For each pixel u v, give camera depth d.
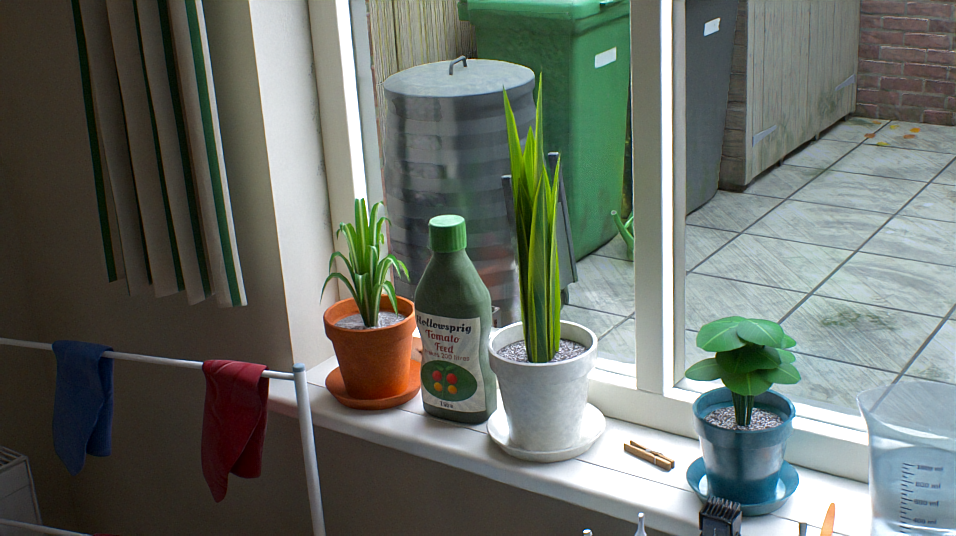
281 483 1.861
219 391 1.610
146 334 1.932
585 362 1.471
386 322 1.677
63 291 2.024
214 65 1.645
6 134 1.970
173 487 2.030
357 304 1.653
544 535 1.585
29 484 2.032
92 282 1.968
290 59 1.648
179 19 1.471
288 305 1.724
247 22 1.584
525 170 1.457
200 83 1.502
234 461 1.624
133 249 1.655
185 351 1.889
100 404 1.697
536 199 1.411
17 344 1.729
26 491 2.027
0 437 2.084
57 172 1.925
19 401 2.104
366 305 1.645
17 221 2.033
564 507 1.550
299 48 1.659
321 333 1.792
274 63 1.625
